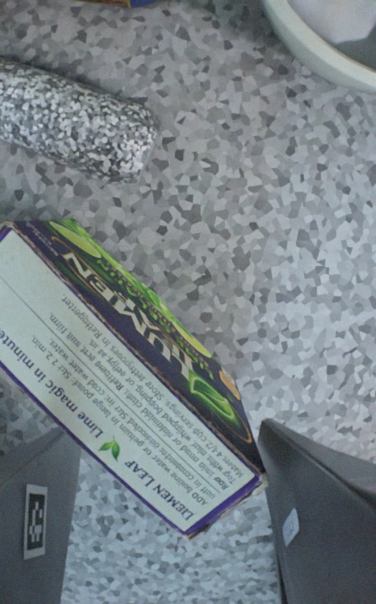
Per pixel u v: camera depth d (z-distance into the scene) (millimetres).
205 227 179
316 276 182
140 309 143
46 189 176
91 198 177
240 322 185
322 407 190
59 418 113
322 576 83
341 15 132
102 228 179
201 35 167
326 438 193
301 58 141
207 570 203
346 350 187
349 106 172
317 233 179
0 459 92
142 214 178
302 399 190
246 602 207
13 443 192
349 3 131
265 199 177
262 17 166
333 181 176
